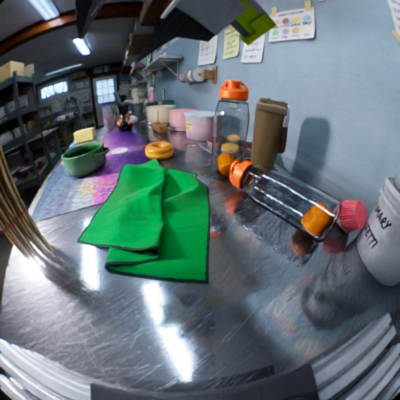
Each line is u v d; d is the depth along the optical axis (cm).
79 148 42.3
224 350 11.8
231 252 22.7
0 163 8.8
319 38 25.0
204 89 89.9
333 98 31.9
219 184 37.9
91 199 30.9
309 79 35.9
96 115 464.8
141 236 23.2
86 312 13.2
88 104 428.1
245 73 58.1
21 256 16.1
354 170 33.1
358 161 31.3
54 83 312.6
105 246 21.0
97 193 32.8
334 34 20.1
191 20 6.8
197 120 61.0
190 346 12.2
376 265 15.5
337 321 12.1
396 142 19.0
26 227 14.7
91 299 14.8
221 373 9.6
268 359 10.4
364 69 19.0
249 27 7.6
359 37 14.1
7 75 41.0
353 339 8.5
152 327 13.5
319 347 10.1
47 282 14.6
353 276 17.1
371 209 29.8
